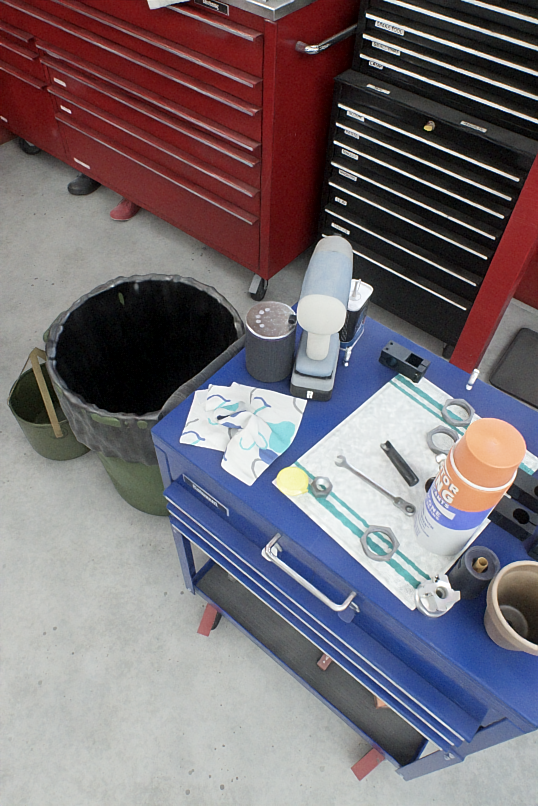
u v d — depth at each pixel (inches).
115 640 66.42
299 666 59.01
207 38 70.67
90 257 104.97
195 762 59.64
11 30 93.54
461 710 34.32
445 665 31.58
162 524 74.95
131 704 62.61
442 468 29.74
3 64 102.01
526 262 61.47
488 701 30.88
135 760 59.59
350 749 60.72
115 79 84.95
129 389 76.56
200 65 74.02
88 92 92.26
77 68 90.30
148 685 63.75
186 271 103.51
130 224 110.86
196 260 105.32
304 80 72.62
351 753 60.51
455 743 35.27
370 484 36.40
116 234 108.99
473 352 72.17
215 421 38.66
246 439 36.45
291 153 78.93
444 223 74.70
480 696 31.15
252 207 84.31
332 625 36.98
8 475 78.48
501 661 30.76
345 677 58.56
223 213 89.38
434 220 75.38
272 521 35.12
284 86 70.16
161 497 70.64
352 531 34.69
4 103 111.01
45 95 100.49
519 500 36.10
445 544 32.66
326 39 68.31
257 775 59.13
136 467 63.98
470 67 63.17
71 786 58.13
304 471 37.02
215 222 92.04
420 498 36.12
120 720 61.68
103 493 77.30
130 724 61.49
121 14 77.31
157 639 66.61
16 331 93.89
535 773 59.94
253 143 75.88
